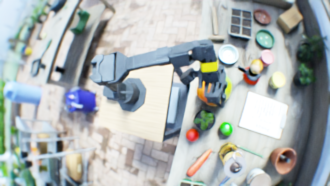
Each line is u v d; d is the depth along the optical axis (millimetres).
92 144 1861
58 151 2168
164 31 1752
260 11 576
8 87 1827
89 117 1954
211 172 557
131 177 1570
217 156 563
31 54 3736
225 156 426
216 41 651
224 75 394
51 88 2550
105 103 898
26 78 3544
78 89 1654
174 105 1287
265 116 510
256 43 576
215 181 541
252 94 548
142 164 1553
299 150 413
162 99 766
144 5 1974
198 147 600
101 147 1795
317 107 372
